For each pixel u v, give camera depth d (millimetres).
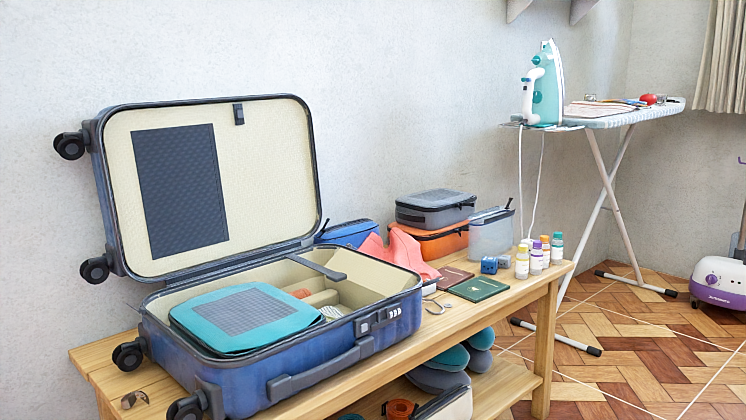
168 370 988
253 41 1310
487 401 1518
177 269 1155
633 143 2732
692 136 2534
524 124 1713
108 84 1112
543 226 2418
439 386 1508
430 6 1692
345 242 1470
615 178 2829
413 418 1283
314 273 1370
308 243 1536
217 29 1245
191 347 886
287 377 896
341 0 1462
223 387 859
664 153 2636
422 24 1683
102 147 1025
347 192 1600
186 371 919
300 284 1342
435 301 1295
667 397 1770
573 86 2369
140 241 1099
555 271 1488
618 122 1766
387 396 1548
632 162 2754
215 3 1231
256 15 1304
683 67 2507
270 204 1293
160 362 1012
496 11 1916
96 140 1028
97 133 1022
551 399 1766
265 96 1244
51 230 1091
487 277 1436
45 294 1106
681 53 2502
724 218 2506
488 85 1963
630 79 2684
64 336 1145
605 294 2516
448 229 1599
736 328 2197
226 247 1226
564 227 2552
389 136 1675
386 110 1646
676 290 2547
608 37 2499
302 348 928
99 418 1227
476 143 1978
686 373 1899
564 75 2302
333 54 1476
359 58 1539
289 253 1309
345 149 1565
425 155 1803
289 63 1388
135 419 914
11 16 987
